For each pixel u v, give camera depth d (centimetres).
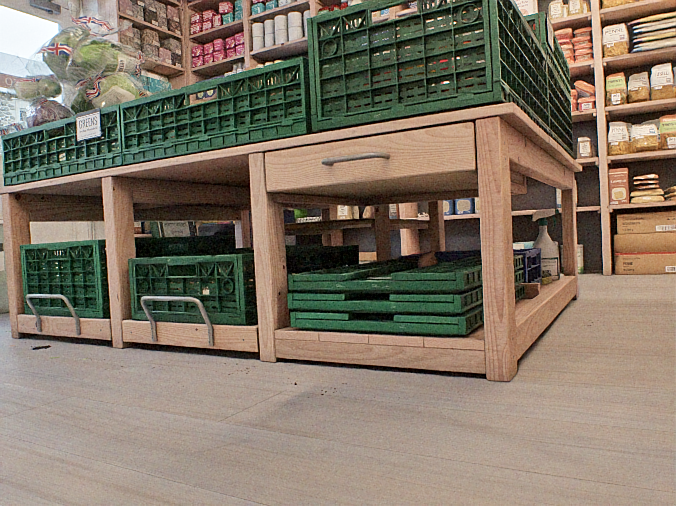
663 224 273.5
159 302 142.8
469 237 343.4
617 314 162.5
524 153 116.0
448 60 100.9
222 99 128.2
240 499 58.2
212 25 413.9
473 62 98.6
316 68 113.8
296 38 374.6
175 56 416.8
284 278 127.0
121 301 148.9
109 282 149.9
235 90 126.3
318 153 114.0
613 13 279.9
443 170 100.8
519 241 328.3
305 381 105.8
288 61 118.3
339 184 112.9
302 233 226.6
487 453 66.8
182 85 424.7
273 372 114.3
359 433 76.2
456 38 99.9
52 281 166.1
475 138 98.7
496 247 96.9
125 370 122.6
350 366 116.2
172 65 411.5
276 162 119.4
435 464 64.6
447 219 339.7
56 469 68.1
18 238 175.7
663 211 289.4
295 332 119.9
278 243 125.4
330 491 59.1
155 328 140.8
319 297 117.2
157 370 121.2
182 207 240.4
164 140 139.5
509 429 74.5
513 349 100.1
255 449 72.2
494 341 98.0
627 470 59.6
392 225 193.3
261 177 121.9
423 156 102.6
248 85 124.3
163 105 139.4
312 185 115.1
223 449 72.7
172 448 73.9
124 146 146.1
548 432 72.4
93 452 73.5
